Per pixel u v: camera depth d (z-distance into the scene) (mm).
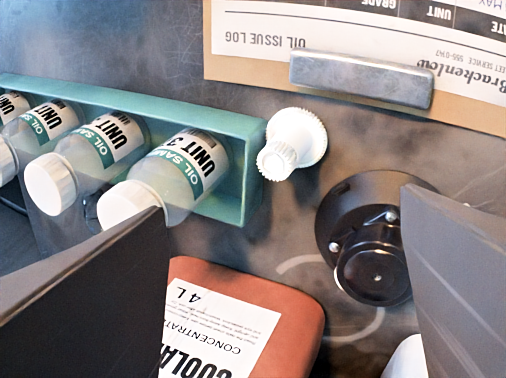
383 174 266
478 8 186
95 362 54
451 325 57
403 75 217
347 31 228
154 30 284
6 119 338
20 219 688
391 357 344
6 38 355
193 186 258
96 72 327
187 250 391
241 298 339
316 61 234
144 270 75
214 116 283
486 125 219
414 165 258
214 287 349
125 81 320
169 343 294
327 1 222
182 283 351
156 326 78
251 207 302
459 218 56
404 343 324
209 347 293
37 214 490
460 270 54
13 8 330
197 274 363
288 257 343
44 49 339
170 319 315
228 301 335
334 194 287
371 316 340
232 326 312
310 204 307
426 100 219
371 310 336
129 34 295
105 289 60
